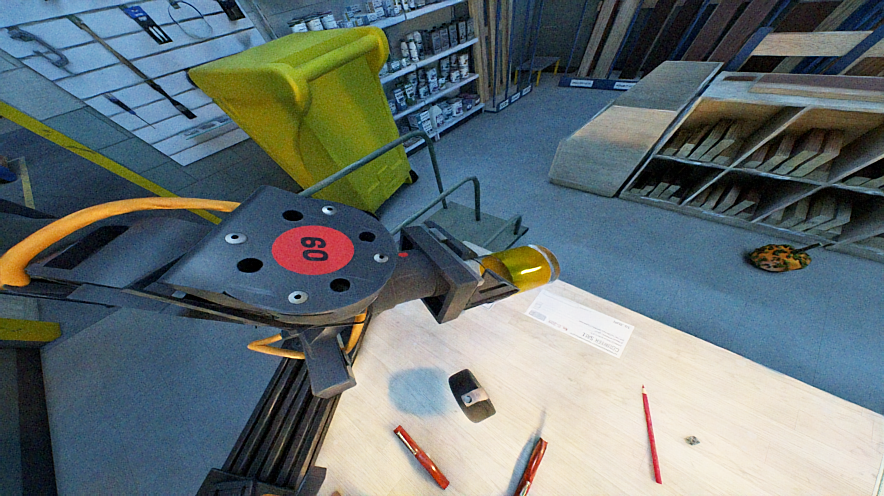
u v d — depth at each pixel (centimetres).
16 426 131.0
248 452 42.4
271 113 118.9
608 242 165.3
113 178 347.1
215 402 134.6
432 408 46.0
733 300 131.2
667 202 168.6
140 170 157.5
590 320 52.1
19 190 366.8
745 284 135.6
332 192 182.5
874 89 95.6
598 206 187.1
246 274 7.2
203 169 179.8
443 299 21.1
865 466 34.5
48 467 124.0
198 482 113.1
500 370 48.5
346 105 137.3
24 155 476.3
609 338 49.4
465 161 251.4
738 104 133.9
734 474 35.7
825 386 104.4
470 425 43.6
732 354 44.9
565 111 289.4
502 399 45.4
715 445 37.8
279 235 8.1
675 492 35.4
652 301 136.7
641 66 294.7
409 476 40.4
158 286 10.9
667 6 246.6
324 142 131.6
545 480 37.9
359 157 161.0
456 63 264.4
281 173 220.6
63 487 119.2
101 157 143.0
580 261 159.0
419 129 257.2
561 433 41.2
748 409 39.9
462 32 232.4
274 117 121.0
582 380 45.5
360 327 18.6
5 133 618.6
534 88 344.1
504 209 199.1
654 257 153.6
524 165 233.2
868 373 105.1
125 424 133.8
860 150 113.0
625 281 146.2
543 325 52.8
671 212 174.0
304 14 164.7
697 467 36.6
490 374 48.2
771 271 137.0
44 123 123.9
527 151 247.4
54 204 320.0
